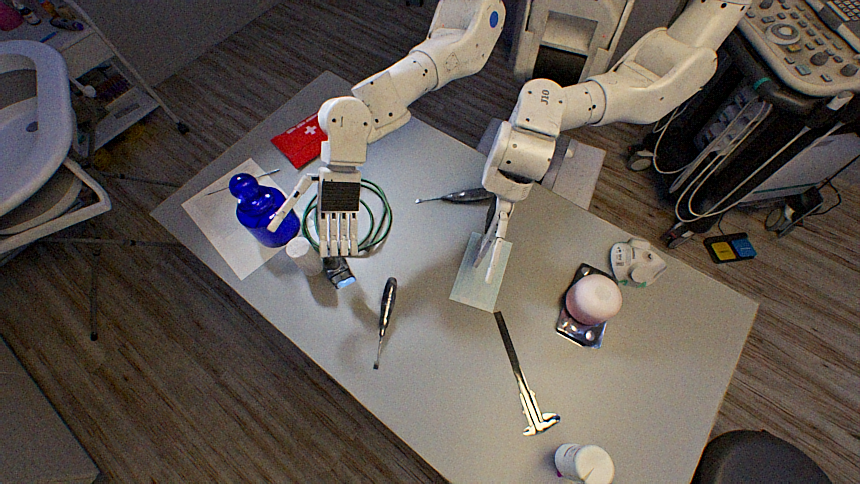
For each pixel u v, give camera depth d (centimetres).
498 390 73.8
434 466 68.4
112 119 200.2
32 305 178.5
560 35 89.2
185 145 221.0
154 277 182.4
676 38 67.7
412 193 96.0
